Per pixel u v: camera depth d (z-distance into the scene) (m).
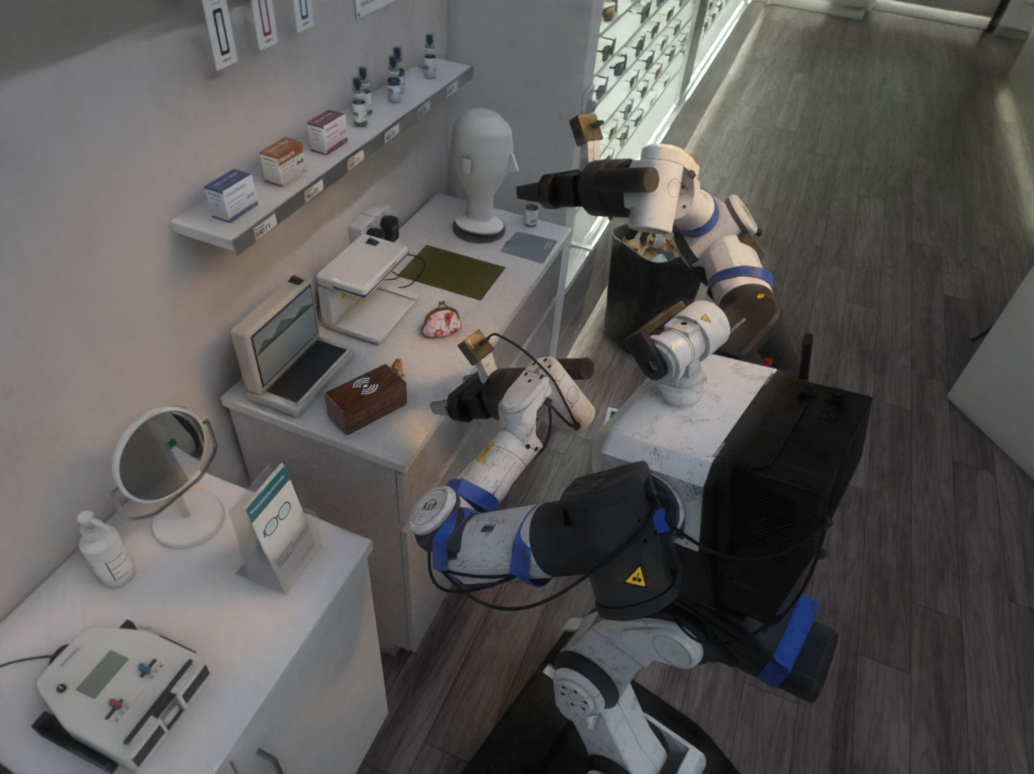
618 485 0.776
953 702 2.068
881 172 4.588
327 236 1.723
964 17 7.114
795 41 6.426
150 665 1.068
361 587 1.387
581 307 2.871
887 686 2.089
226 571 1.263
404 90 1.711
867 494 2.617
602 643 1.312
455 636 2.109
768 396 0.919
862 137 4.972
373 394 1.437
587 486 0.812
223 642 1.170
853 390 3.030
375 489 1.521
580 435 2.732
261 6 1.204
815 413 0.880
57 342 1.108
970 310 3.524
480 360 1.150
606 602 0.795
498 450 1.043
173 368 1.366
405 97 1.696
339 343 1.605
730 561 0.915
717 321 0.892
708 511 0.848
